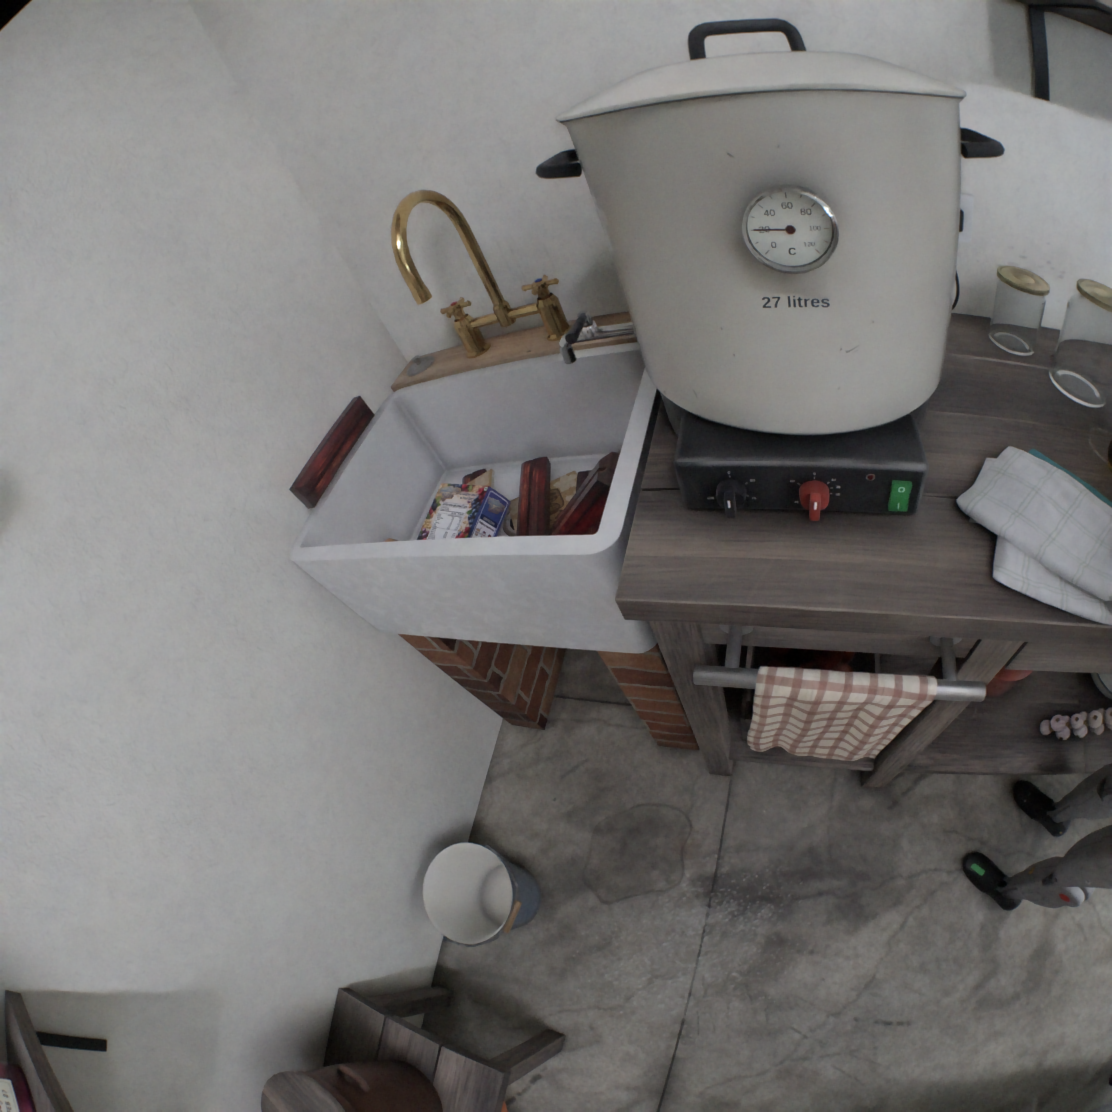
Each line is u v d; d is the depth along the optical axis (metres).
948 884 0.922
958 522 0.437
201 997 0.521
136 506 0.501
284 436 0.742
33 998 0.234
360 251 0.753
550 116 0.503
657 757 1.327
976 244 0.495
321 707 0.872
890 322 0.315
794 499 0.469
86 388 0.385
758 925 1.032
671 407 0.536
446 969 1.162
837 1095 0.738
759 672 0.518
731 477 0.467
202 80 0.309
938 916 0.893
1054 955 0.708
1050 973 0.688
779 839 1.125
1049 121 0.251
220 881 0.621
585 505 0.700
